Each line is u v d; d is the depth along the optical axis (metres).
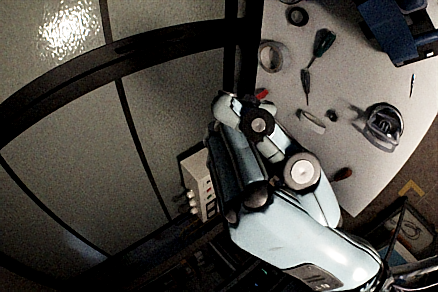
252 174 0.109
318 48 0.457
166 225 1.442
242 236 0.120
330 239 0.094
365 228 1.356
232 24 0.779
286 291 2.435
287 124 0.736
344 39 0.399
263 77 0.715
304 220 0.096
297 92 0.627
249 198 0.103
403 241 0.861
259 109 0.102
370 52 0.357
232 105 0.106
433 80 0.235
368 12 0.193
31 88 0.380
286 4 0.468
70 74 0.468
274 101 0.733
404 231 0.860
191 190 1.071
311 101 0.599
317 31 0.449
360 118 0.478
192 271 2.443
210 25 0.716
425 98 0.276
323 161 0.670
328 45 0.427
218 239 2.836
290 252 0.102
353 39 0.377
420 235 0.737
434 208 0.718
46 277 0.764
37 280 0.688
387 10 0.164
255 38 0.923
